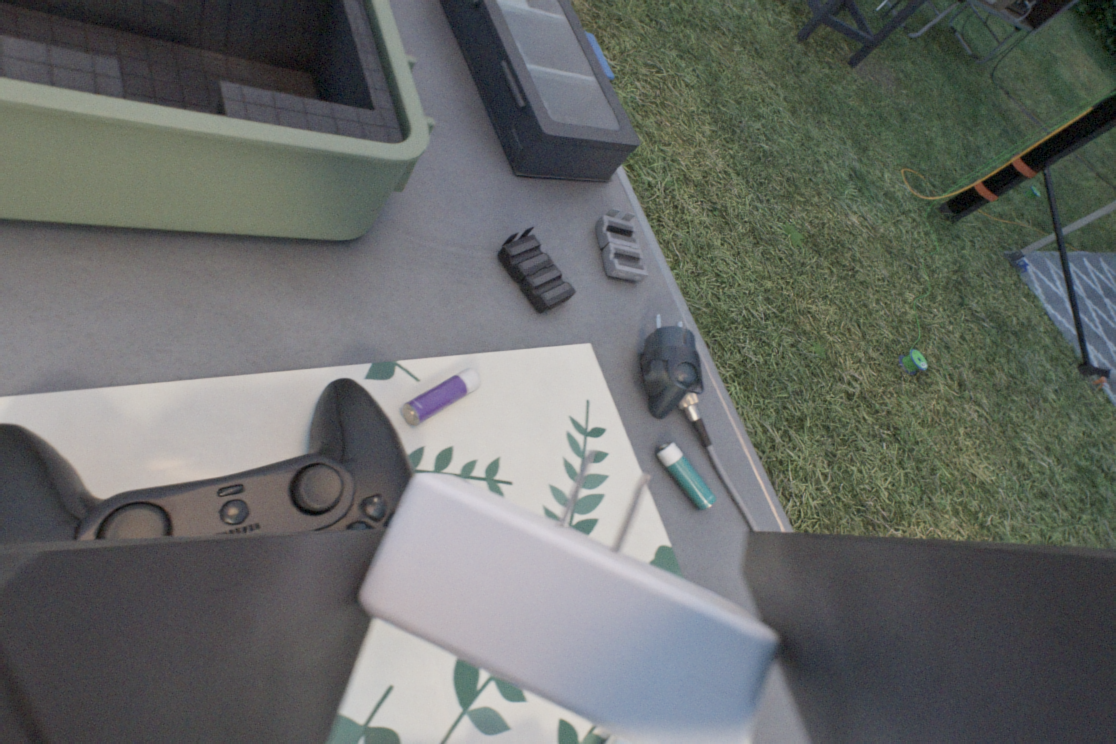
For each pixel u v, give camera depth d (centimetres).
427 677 28.9
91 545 5.6
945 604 6.3
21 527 20.6
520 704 30.4
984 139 353.7
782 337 167.2
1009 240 289.7
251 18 36.1
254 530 23.5
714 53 227.9
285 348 32.8
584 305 45.7
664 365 42.2
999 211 310.4
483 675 30.1
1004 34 527.1
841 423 162.8
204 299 31.9
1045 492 197.1
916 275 229.5
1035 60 540.8
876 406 170.9
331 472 24.8
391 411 33.9
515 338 40.9
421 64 48.9
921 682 6.8
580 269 47.3
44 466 22.6
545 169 49.0
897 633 7.2
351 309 35.8
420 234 40.9
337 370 33.5
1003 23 539.3
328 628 10.0
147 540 6.8
